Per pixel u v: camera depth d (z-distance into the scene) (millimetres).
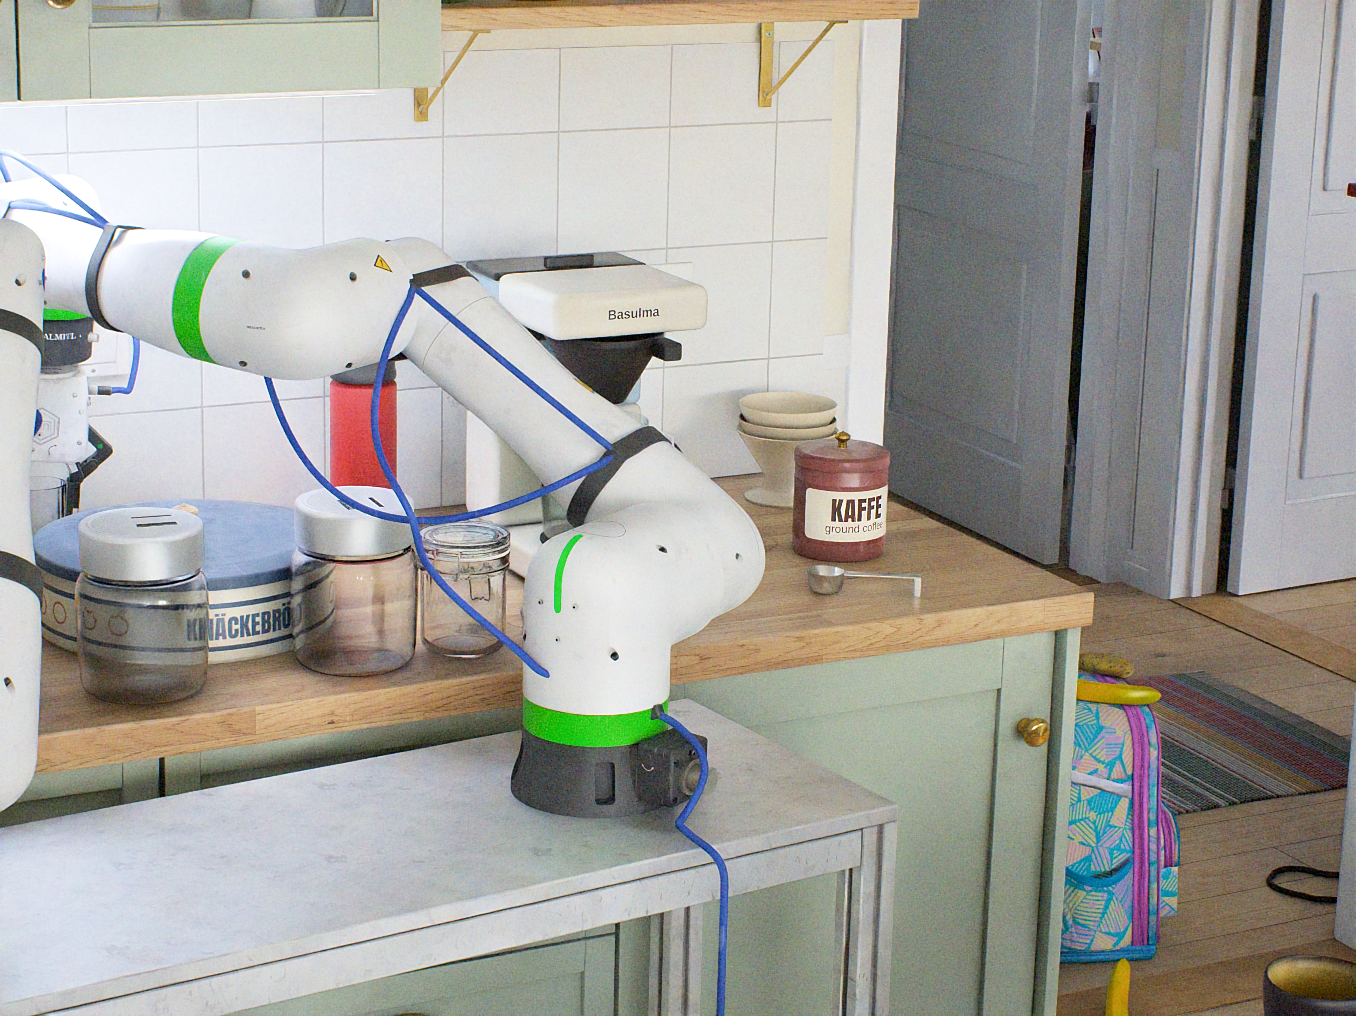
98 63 2912
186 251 2824
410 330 2882
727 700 3142
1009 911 3395
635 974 3171
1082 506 6565
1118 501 6505
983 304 6790
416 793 2726
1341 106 6272
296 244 3400
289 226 3391
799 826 2671
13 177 3227
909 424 7140
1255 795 5246
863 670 3216
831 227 3744
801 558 3391
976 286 6811
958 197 6840
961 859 3353
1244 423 6375
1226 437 6406
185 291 2805
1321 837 5069
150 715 2805
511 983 3100
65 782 2810
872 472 3361
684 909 3033
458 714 2947
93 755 2773
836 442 3422
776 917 3251
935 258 6966
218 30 2961
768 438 3580
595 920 2566
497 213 3510
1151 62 6261
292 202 3385
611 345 3175
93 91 2916
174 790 2865
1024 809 3369
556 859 2578
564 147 3530
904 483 7188
